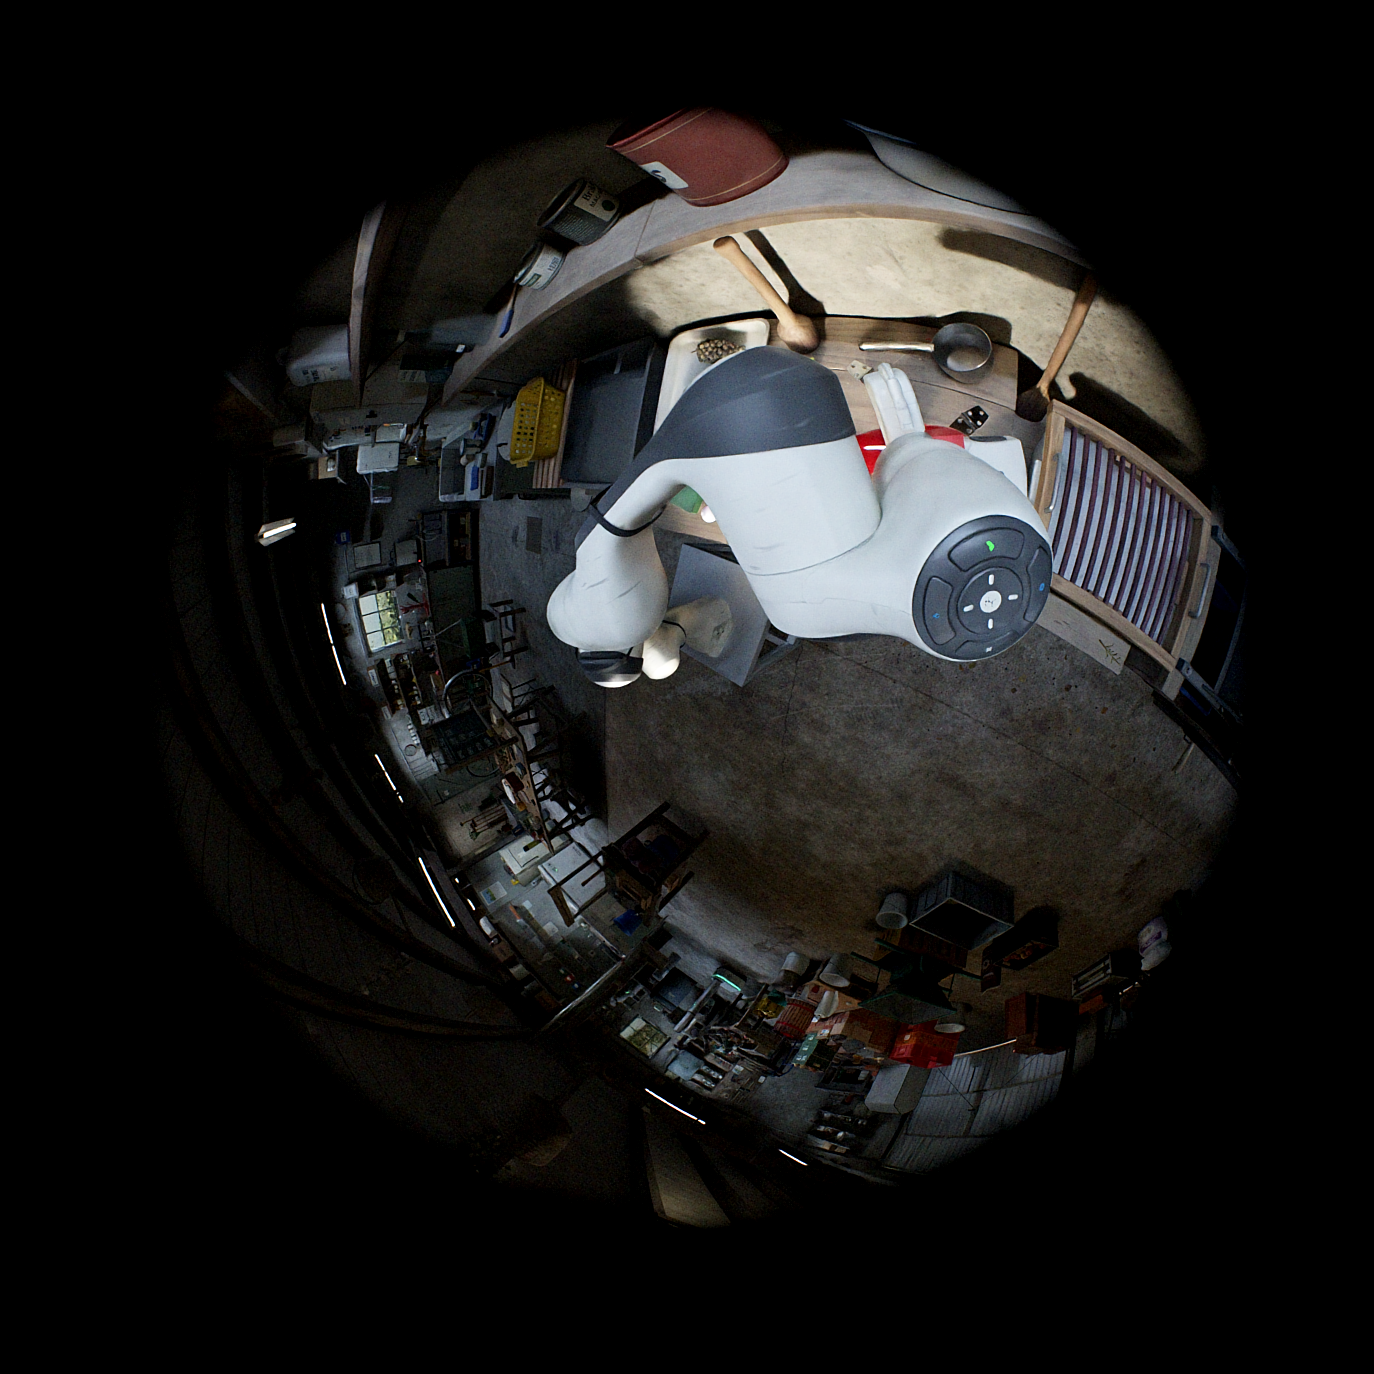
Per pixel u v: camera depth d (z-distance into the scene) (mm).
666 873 2081
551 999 2548
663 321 572
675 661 806
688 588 1123
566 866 4287
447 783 5284
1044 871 911
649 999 4312
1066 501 286
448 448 1998
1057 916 806
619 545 246
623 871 2013
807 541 142
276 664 1111
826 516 133
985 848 1164
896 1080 1048
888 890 1609
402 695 3862
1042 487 305
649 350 638
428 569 3480
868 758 1512
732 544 175
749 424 109
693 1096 2311
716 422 113
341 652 2887
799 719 1702
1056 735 865
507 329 327
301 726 1073
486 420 1208
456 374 524
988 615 95
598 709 2894
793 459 118
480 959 3073
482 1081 556
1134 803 523
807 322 397
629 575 277
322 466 1135
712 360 583
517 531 2977
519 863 4129
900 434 192
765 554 158
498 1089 577
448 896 3478
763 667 1216
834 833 1761
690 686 2109
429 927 2162
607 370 846
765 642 1692
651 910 2058
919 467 115
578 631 333
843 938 1960
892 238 132
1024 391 288
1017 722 993
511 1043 1399
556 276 233
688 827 2641
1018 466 127
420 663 4183
